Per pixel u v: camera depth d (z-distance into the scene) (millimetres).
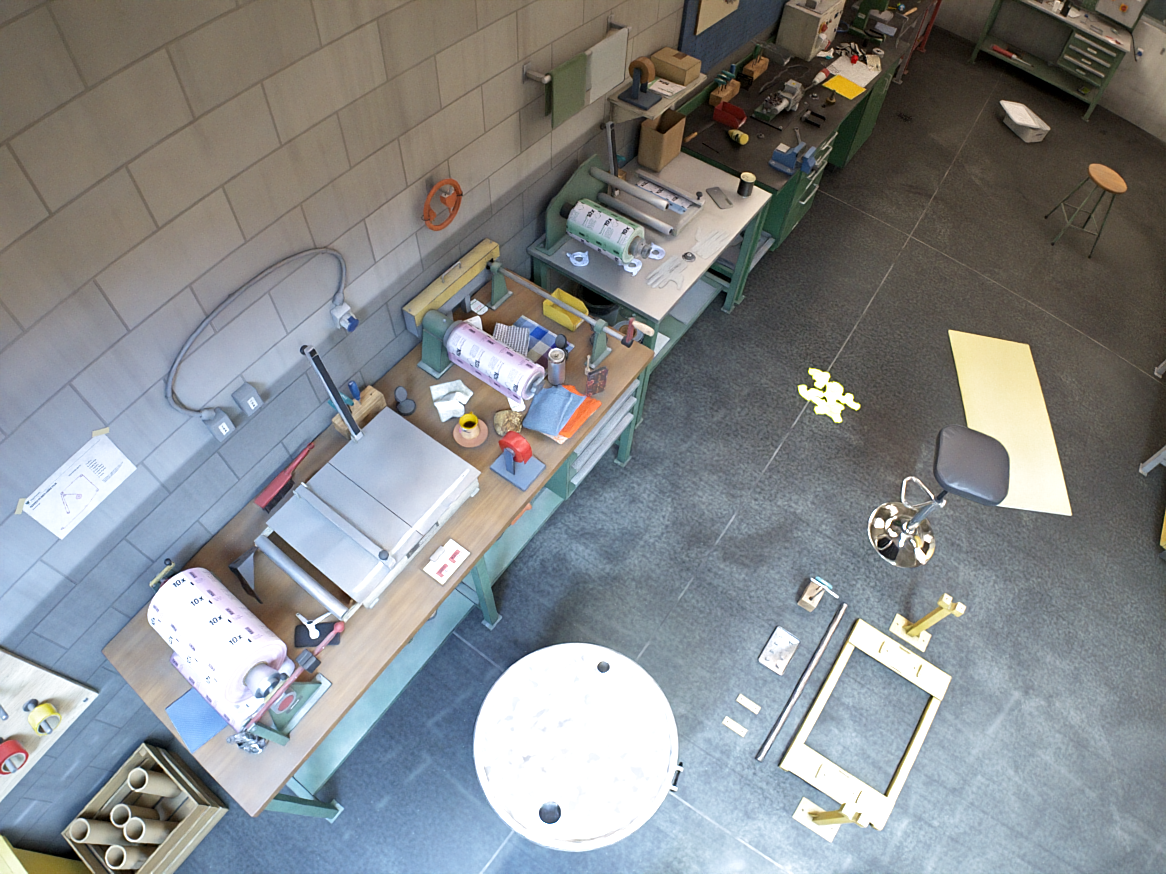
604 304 3791
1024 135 5505
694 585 3222
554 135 2813
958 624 3151
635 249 2884
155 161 1435
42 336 1407
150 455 1890
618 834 1890
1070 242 4792
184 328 1772
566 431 2564
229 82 1483
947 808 2690
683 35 3199
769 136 3682
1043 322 4288
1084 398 3954
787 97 3714
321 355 2339
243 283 1873
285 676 1822
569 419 2614
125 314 1584
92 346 1543
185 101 1415
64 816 2264
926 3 5100
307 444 2445
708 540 3349
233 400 2082
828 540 3372
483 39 2132
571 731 2071
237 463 2247
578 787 1982
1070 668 3031
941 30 6652
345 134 1889
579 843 1875
